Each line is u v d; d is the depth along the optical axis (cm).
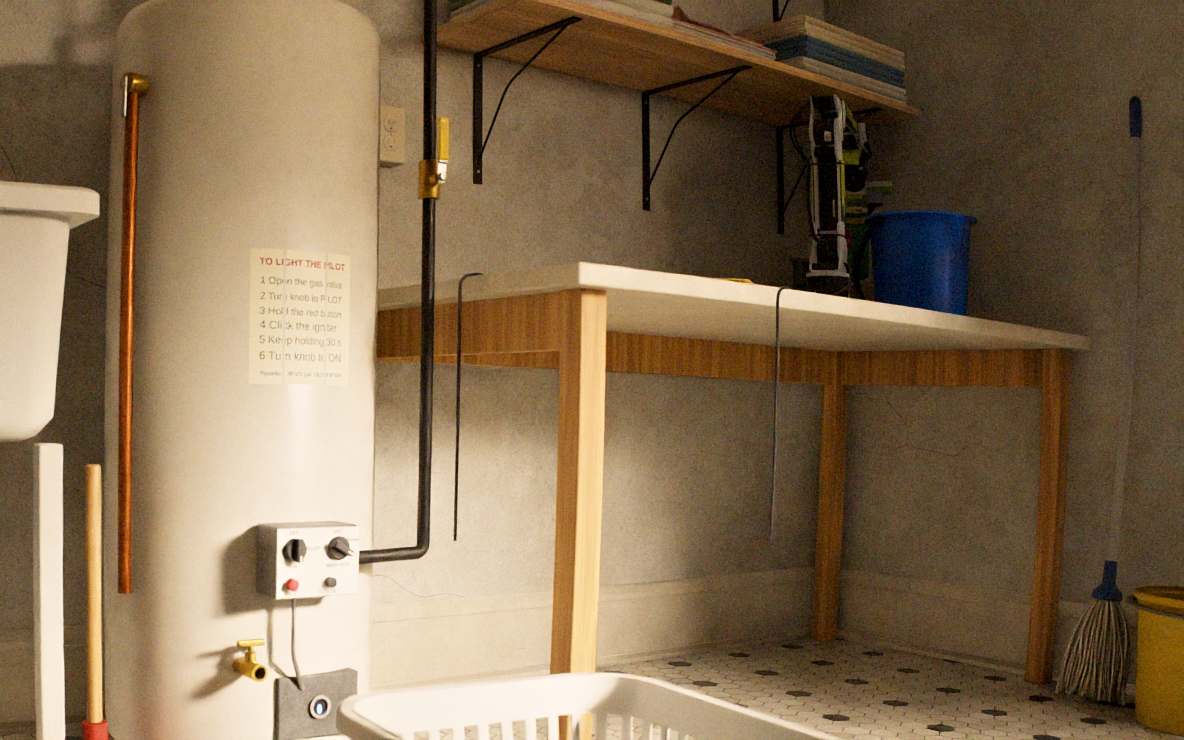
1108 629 228.8
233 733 182.2
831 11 306.6
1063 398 245.2
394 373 248.2
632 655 283.0
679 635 291.3
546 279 174.3
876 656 286.2
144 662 186.0
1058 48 246.9
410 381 250.2
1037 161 255.4
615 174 273.8
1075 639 236.3
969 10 267.7
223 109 175.8
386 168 243.9
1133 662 236.2
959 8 270.2
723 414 296.0
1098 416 245.4
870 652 291.4
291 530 174.8
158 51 178.7
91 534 173.6
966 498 278.4
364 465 192.2
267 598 181.6
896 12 287.5
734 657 287.6
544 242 264.7
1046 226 254.8
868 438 305.1
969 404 276.9
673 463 288.4
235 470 179.4
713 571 298.0
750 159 296.0
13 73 205.7
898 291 256.8
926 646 287.2
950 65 274.6
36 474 155.1
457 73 250.8
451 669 258.3
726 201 292.3
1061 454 246.1
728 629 300.0
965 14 268.9
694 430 291.2
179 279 179.0
